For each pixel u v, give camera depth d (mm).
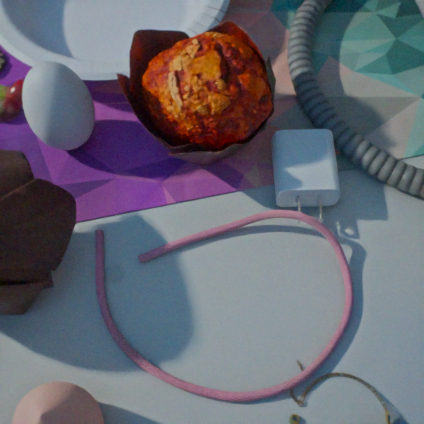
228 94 344
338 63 432
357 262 365
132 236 372
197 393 327
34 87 351
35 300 354
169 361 338
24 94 359
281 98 418
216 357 339
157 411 326
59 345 342
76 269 362
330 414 326
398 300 355
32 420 273
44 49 401
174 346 342
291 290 357
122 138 403
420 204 383
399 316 350
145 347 342
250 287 358
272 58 434
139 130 406
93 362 338
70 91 356
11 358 338
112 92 420
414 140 403
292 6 457
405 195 386
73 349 341
